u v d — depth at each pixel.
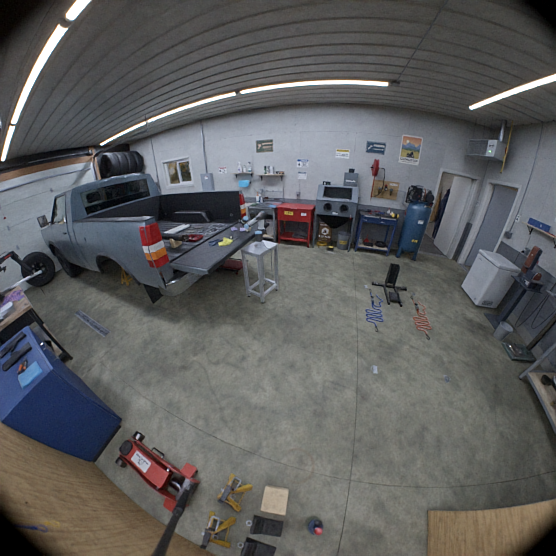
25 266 1.425
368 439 1.141
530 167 1.546
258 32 1.067
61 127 1.831
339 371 1.689
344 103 2.959
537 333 1.432
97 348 1.752
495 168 2.349
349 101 2.842
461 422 1.087
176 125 3.999
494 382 1.303
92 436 0.834
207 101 2.633
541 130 1.155
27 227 2.541
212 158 4.377
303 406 1.413
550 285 1.331
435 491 0.714
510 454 0.706
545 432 0.682
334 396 1.477
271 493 0.722
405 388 1.468
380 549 0.489
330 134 3.384
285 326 2.216
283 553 0.533
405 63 1.305
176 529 0.586
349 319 2.298
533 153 1.427
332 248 4.209
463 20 0.466
